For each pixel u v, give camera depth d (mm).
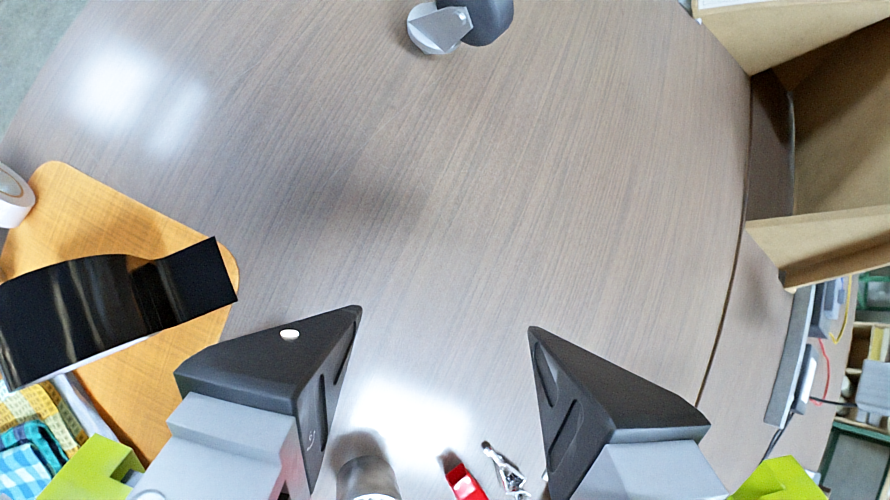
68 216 173
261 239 215
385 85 240
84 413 164
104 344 121
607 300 288
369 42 238
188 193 202
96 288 125
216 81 207
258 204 215
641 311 299
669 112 324
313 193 225
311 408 63
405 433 237
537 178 271
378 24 240
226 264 206
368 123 236
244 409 54
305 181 224
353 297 230
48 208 168
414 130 245
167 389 191
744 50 361
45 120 167
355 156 233
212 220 206
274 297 216
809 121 388
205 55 204
